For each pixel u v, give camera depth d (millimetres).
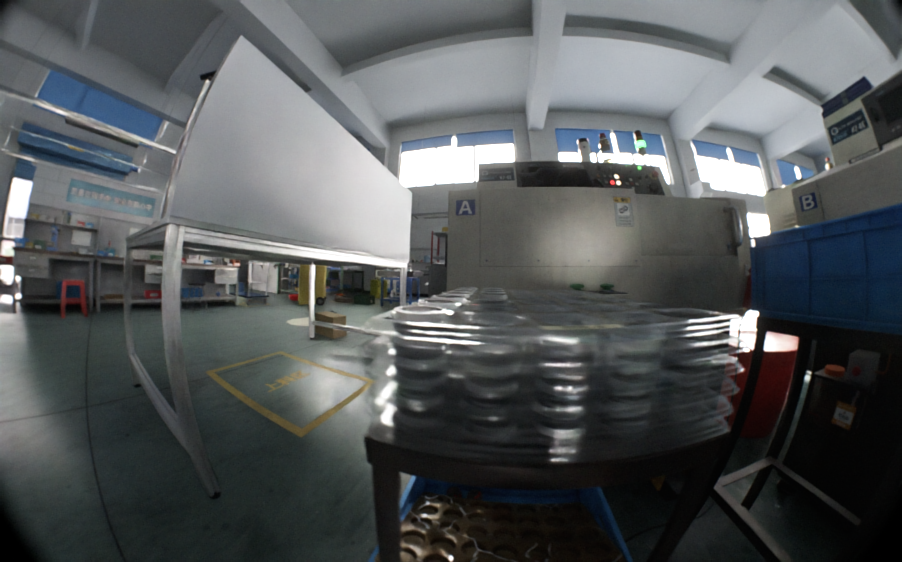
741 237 400
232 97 451
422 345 144
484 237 650
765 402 352
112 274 1423
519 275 617
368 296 5072
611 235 560
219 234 501
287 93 660
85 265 992
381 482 126
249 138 550
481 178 1123
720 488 183
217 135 439
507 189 645
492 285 632
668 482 367
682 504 72
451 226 677
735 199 441
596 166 992
